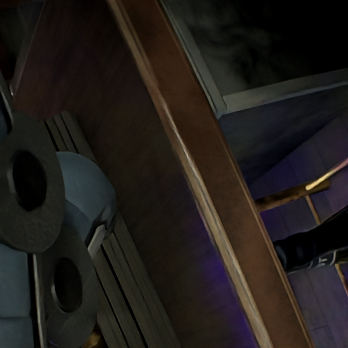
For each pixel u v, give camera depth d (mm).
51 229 81
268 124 1220
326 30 1132
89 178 113
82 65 280
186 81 239
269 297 229
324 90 1132
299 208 1601
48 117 341
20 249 75
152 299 288
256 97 1052
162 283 281
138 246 290
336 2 1157
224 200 232
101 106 277
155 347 279
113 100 264
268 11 1103
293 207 1621
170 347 282
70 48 286
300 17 1121
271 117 1180
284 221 1674
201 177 232
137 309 282
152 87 236
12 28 3075
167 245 264
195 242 243
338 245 751
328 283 1593
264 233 235
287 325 229
